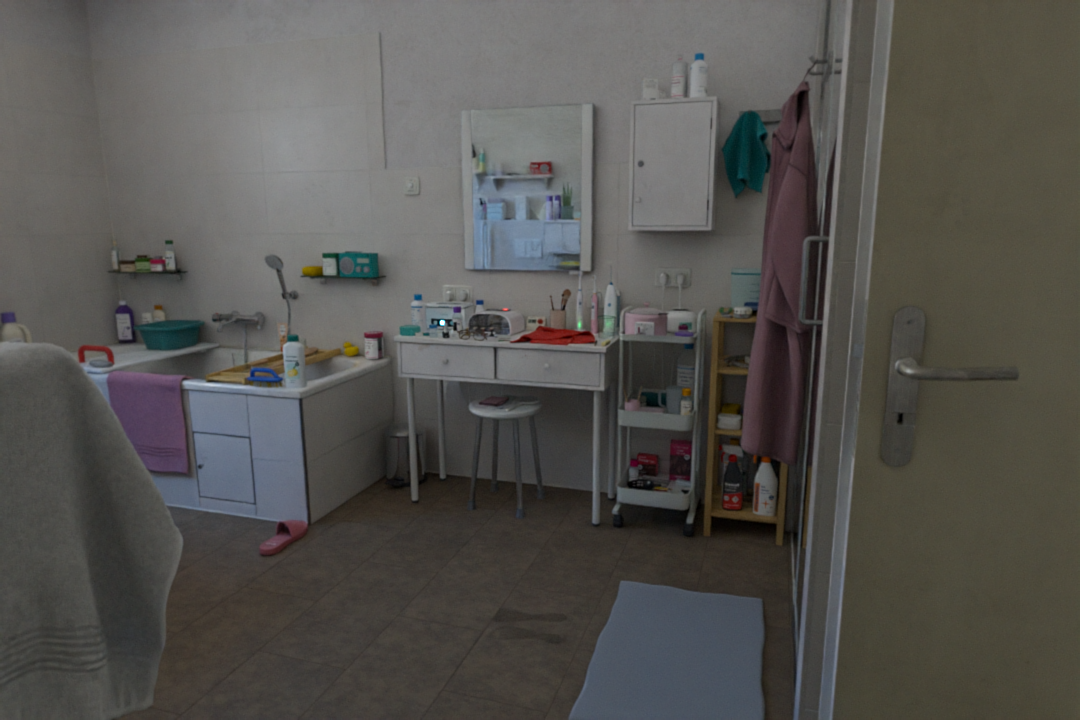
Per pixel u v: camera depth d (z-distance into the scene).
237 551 2.809
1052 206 0.945
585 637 2.223
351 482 3.324
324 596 2.472
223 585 2.550
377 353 3.526
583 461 3.397
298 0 3.414
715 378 2.788
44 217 3.634
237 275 3.808
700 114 2.791
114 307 4.049
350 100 3.417
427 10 3.229
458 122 3.283
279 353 3.738
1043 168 0.939
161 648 0.955
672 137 2.839
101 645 0.859
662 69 2.969
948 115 0.959
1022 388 0.995
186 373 3.914
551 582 2.558
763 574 2.606
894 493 1.071
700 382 3.015
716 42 2.887
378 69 3.344
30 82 3.527
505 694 1.961
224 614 2.364
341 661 2.110
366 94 3.386
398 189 3.427
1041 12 0.909
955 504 1.049
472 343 2.987
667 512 3.154
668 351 3.173
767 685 1.992
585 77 3.071
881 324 1.032
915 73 0.961
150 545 0.882
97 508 0.887
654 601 2.415
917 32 0.952
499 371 2.986
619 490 2.918
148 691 0.974
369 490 3.427
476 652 2.150
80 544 0.842
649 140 2.868
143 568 0.885
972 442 1.026
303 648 2.175
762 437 2.444
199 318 3.939
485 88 3.214
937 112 0.962
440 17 3.217
